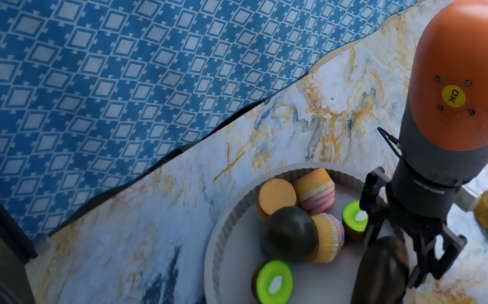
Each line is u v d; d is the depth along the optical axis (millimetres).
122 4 650
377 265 602
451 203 554
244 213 735
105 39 653
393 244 619
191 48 751
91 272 681
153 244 707
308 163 766
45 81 629
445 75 467
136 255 696
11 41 579
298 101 908
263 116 884
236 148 832
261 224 720
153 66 727
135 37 686
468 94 458
